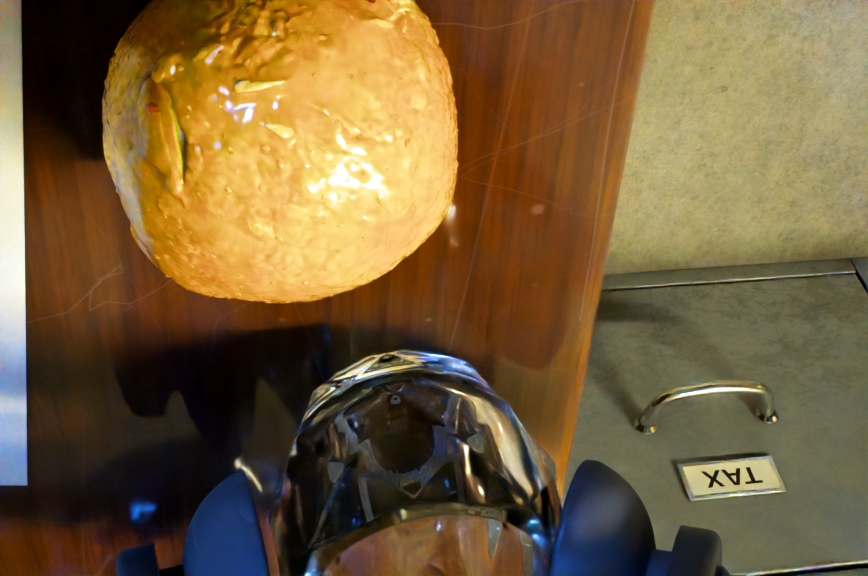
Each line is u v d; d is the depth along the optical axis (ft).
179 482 0.791
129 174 0.503
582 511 0.671
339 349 0.738
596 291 0.745
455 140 0.530
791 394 3.778
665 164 3.865
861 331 3.997
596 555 0.661
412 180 0.501
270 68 0.473
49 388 0.721
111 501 0.792
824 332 3.984
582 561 0.658
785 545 3.372
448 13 0.605
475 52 0.621
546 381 0.786
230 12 0.481
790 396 3.772
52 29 0.576
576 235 0.711
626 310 4.001
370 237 0.503
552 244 0.712
